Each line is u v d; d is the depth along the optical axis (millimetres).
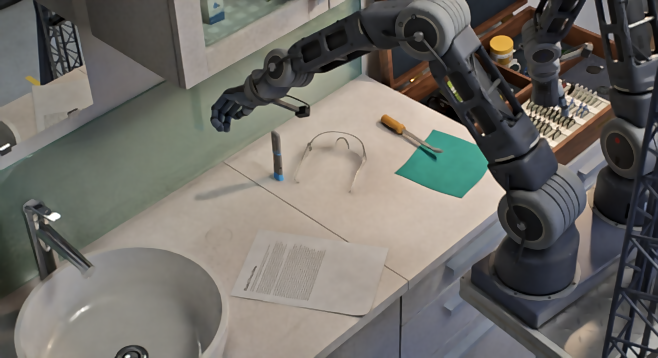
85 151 2294
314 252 2374
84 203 2359
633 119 1921
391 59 2822
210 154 2595
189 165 2557
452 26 1741
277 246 2392
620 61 1920
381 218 2454
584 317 1910
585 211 2064
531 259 1851
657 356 1761
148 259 2214
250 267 2343
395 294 2285
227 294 2285
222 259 2367
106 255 2198
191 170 2570
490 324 2726
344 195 2519
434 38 1743
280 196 2523
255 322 2222
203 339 2150
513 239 1862
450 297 2534
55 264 2196
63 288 2172
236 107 2130
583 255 1973
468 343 2680
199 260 2165
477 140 1810
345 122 2735
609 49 1925
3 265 2266
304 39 1923
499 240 2595
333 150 2649
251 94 2020
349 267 2335
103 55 2215
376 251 2370
